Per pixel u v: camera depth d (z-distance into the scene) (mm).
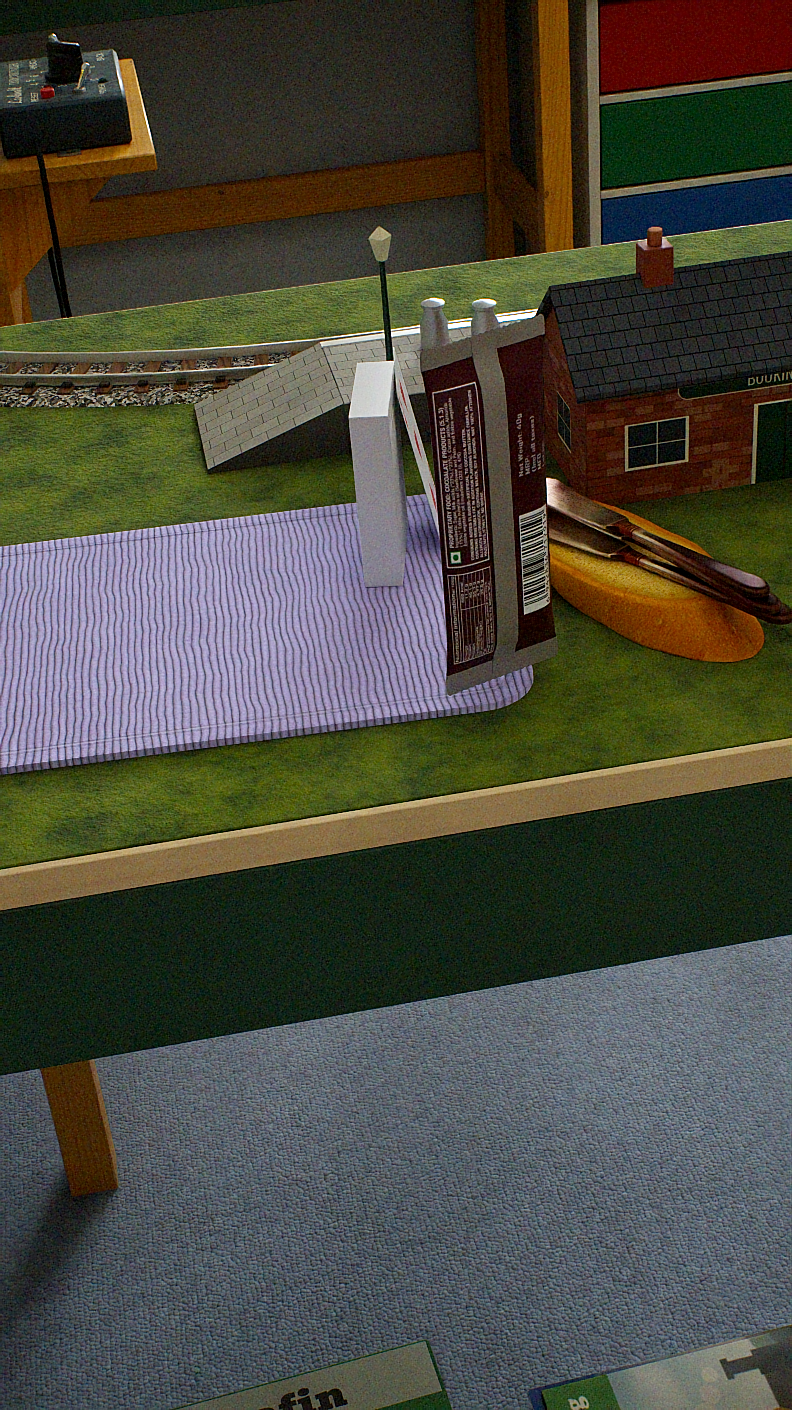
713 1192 1665
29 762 799
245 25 3002
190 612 898
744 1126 1728
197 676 848
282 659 855
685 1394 1447
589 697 816
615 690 819
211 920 773
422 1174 1709
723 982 1895
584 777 768
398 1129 1758
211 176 3124
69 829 762
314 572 922
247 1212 1687
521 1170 1704
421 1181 1702
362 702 819
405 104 3116
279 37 3021
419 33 3057
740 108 2718
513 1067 1816
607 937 817
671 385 928
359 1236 1654
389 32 3048
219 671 850
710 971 1910
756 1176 1677
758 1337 1486
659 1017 1859
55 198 1889
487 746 790
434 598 891
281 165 3134
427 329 1072
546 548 801
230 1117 1788
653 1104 1760
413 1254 1632
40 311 3197
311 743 802
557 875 793
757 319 941
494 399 748
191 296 3230
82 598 918
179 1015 798
